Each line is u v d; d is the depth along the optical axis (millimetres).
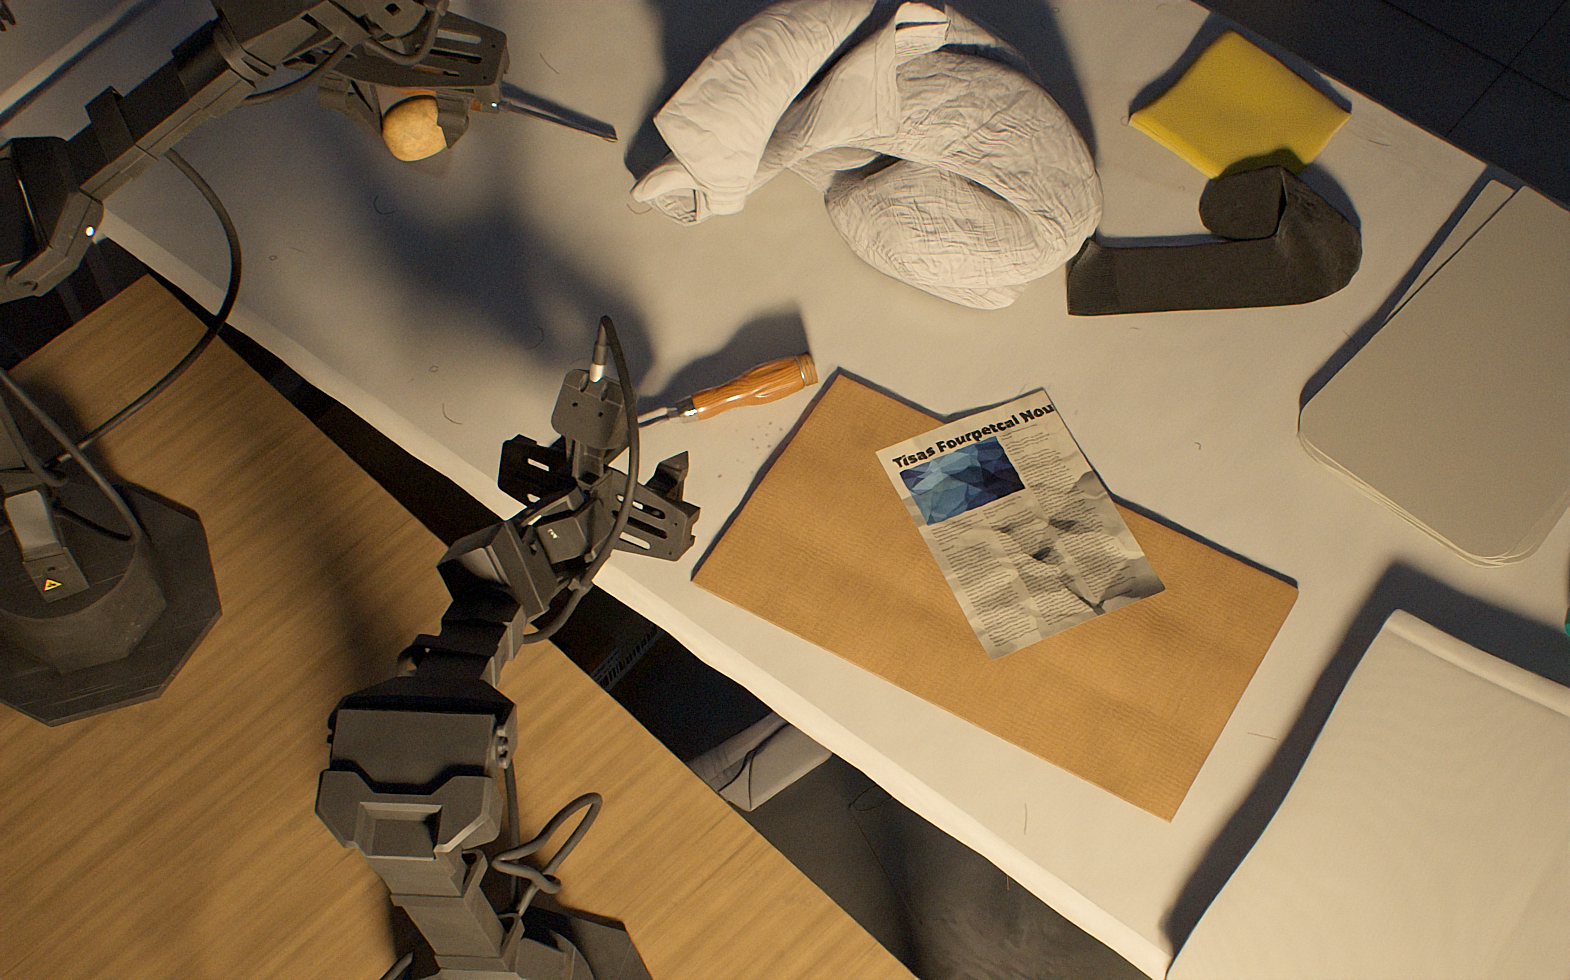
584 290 1962
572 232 1993
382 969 1758
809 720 1774
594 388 1648
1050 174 1921
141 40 2097
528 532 1633
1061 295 1962
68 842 1808
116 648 1864
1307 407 1890
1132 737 1753
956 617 1804
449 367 1924
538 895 1788
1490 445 1873
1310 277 1953
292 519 1952
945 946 2356
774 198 2011
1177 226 1999
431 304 1955
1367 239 1992
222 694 1871
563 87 2072
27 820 1817
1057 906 1712
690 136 1920
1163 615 1805
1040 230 1902
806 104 1924
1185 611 1807
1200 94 2057
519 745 1850
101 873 1795
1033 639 1790
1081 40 2102
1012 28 2108
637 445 1581
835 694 1777
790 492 1856
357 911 1781
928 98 1919
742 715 2482
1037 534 1840
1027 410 1903
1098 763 1743
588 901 1786
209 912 1780
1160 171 2029
